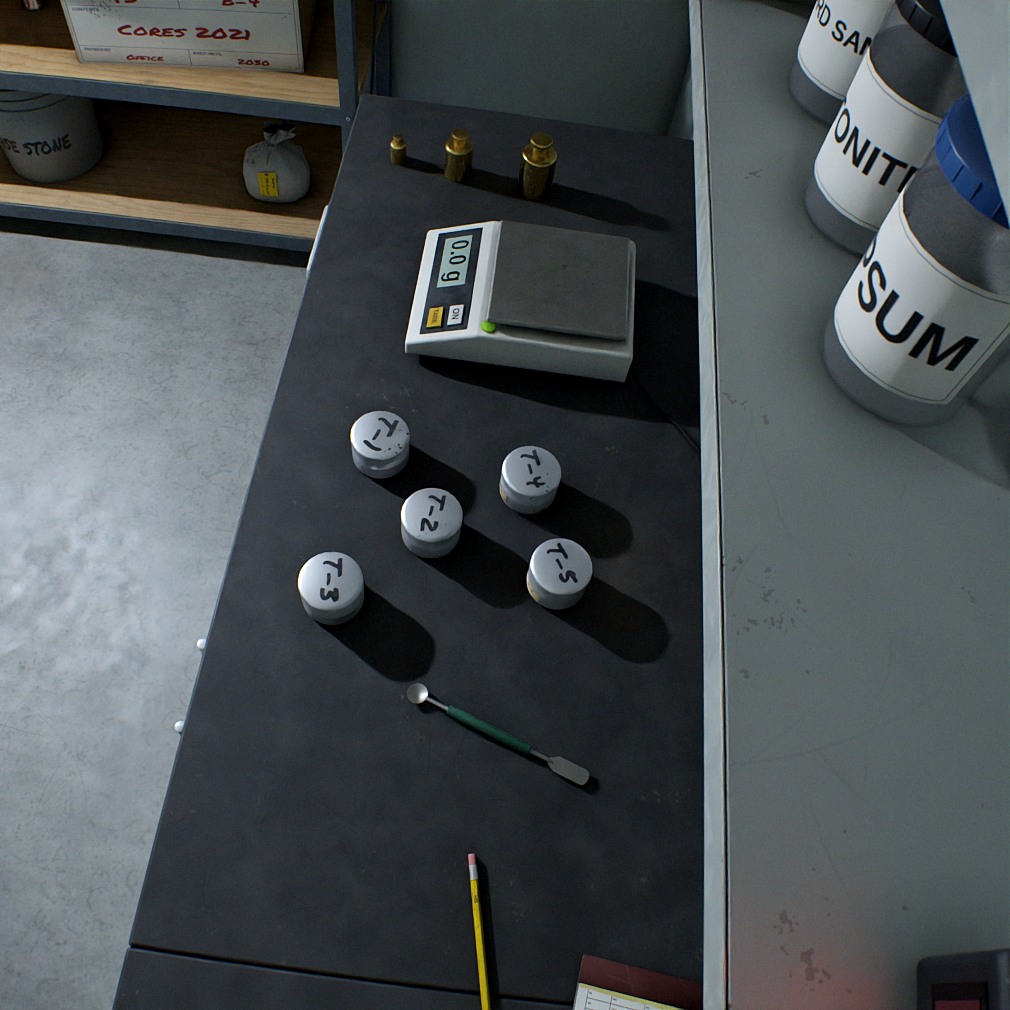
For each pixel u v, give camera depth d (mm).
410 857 812
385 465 983
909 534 508
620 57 2202
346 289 1137
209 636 899
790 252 613
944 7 292
